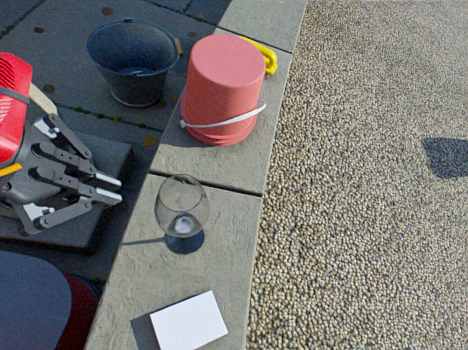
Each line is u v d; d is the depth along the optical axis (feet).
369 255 4.071
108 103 3.239
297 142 4.307
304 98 4.780
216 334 1.504
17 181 0.626
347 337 3.327
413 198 5.057
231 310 1.656
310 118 4.655
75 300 1.789
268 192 3.689
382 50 6.760
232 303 1.679
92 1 3.663
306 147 4.355
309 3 6.138
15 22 2.934
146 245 1.550
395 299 3.941
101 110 3.155
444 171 5.857
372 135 5.241
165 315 1.406
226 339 1.561
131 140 3.228
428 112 6.534
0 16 2.850
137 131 3.316
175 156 1.890
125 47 3.266
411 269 4.333
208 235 1.791
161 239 1.614
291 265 3.406
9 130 0.495
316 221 3.881
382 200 4.674
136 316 1.362
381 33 7.127
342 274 3.713
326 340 3.179
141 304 1.401
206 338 1.466
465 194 5.878
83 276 2.390
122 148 2.876
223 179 2.023
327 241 3.828
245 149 2.234
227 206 1.954
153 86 3.260
